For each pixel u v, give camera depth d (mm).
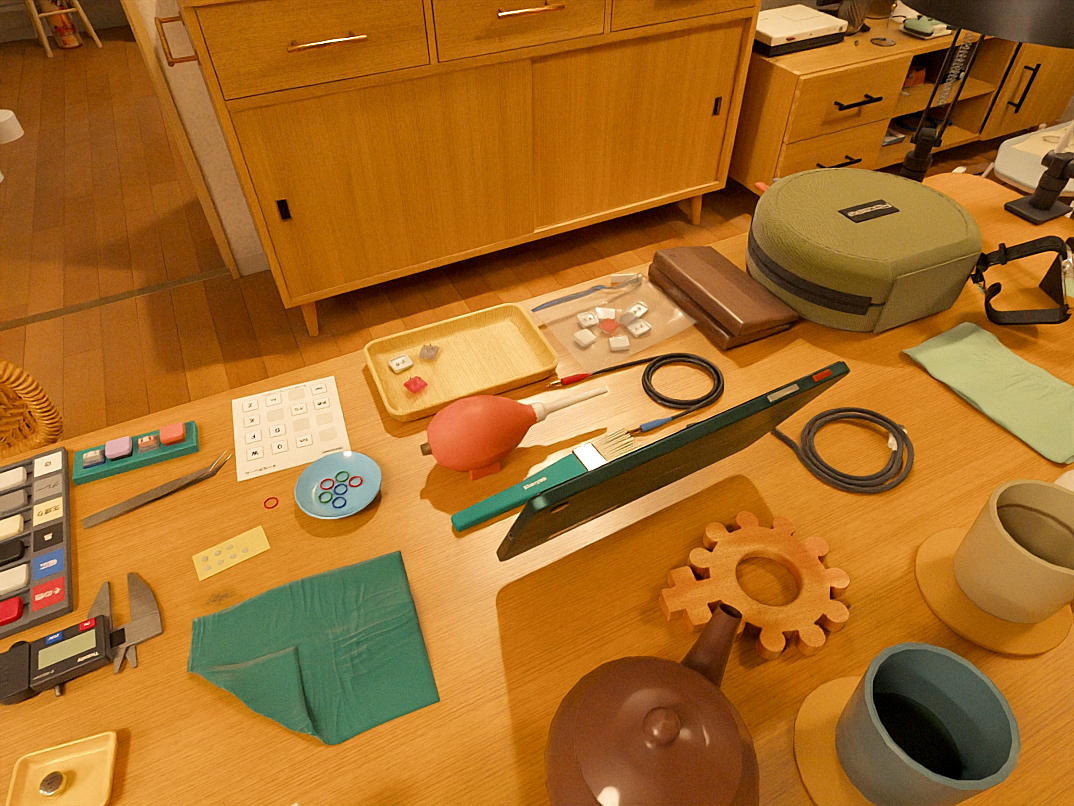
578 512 383
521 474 505
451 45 1411
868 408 549
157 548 463
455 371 581
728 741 299
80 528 475
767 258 627
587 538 465
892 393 561
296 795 355
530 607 429
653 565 449
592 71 1618
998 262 587
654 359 584
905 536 463
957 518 473
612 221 2149
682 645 410
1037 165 1958
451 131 1536
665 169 1909
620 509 481
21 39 3493
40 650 399
